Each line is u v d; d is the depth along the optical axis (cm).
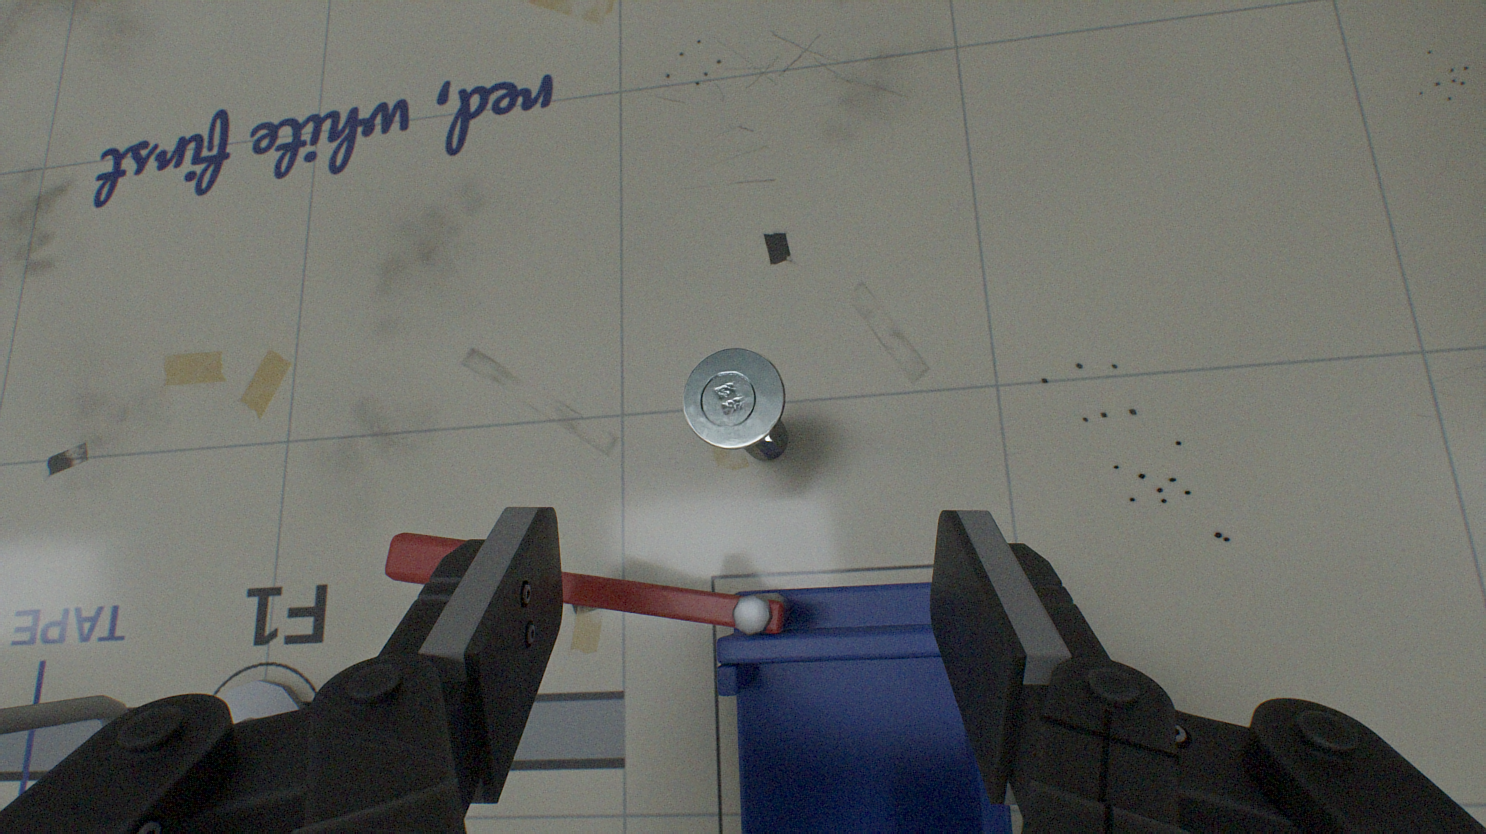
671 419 21.9
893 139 22.8
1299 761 7.5
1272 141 21.2
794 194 22.9
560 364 22.7
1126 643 19.0
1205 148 21.5
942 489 20.4
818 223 22.6
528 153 24.5
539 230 23.8
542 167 24.3
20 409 25.0
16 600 23.5
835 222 22.5
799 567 20.5
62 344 25.3
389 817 6.2
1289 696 18.3
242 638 22.2
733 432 16.2
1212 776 8.0
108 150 26.9
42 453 24.5
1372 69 21.3
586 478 21.8
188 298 25.0
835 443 21.1
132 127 26.9
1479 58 21.0
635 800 19.8
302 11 27.0
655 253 23.1
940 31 23.4
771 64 24.0
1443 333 19.6
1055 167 21.9
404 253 24.3
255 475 23.3
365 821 6.2
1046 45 22.8
